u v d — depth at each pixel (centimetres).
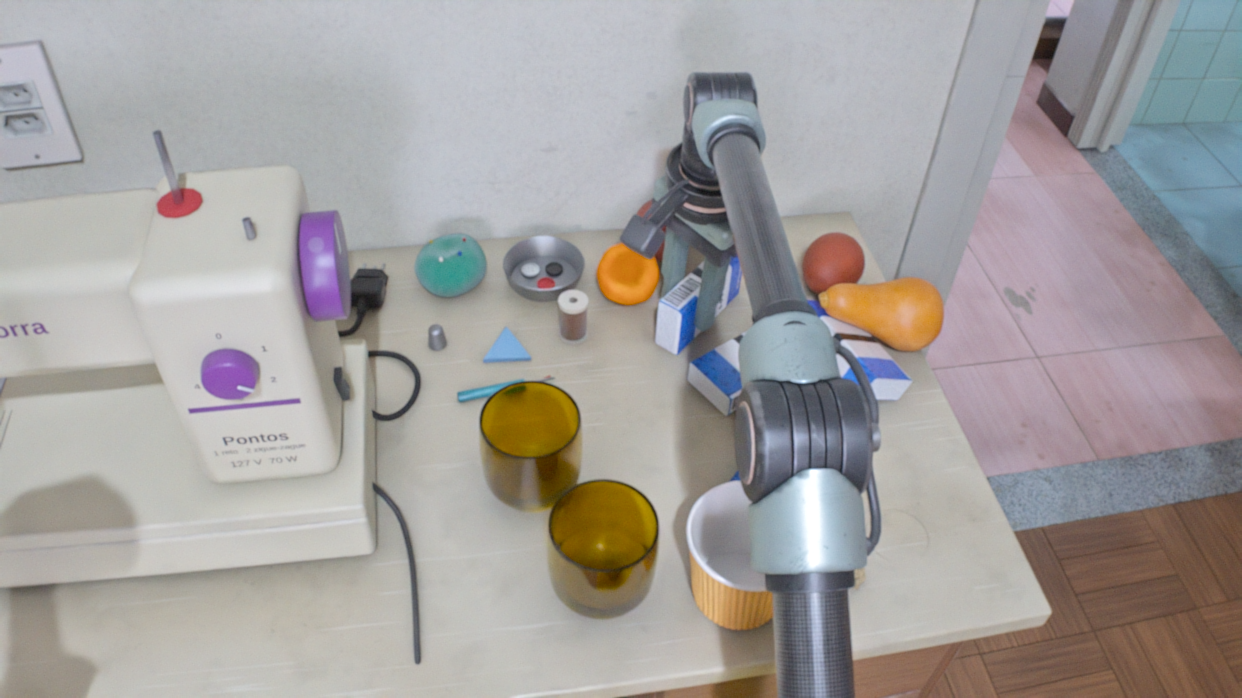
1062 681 146.7
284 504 68.6
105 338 59.0
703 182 74.9
